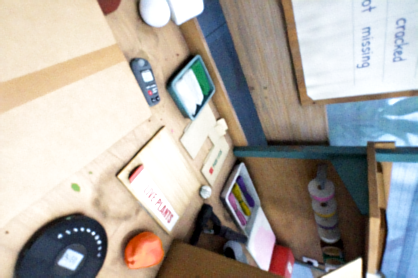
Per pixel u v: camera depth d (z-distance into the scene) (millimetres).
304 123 783
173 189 628
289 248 1313
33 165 282
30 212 365
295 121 794
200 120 744
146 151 549
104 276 470
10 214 263
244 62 715
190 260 575
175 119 654
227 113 838
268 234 1263
